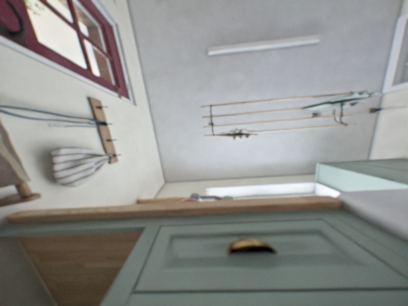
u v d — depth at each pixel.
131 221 0.373
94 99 0.801
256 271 0.215
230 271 0.218
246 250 0.255
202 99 1.722
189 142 1.876
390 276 0.193
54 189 0.549
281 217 0.341
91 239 0.415
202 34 1.539
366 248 0.239
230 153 1.897
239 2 1.451
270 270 0.215
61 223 0.390
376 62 1.551
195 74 1.649
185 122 1.806
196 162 1.950
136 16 1.516
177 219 0.366
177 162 1.960
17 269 0.419
